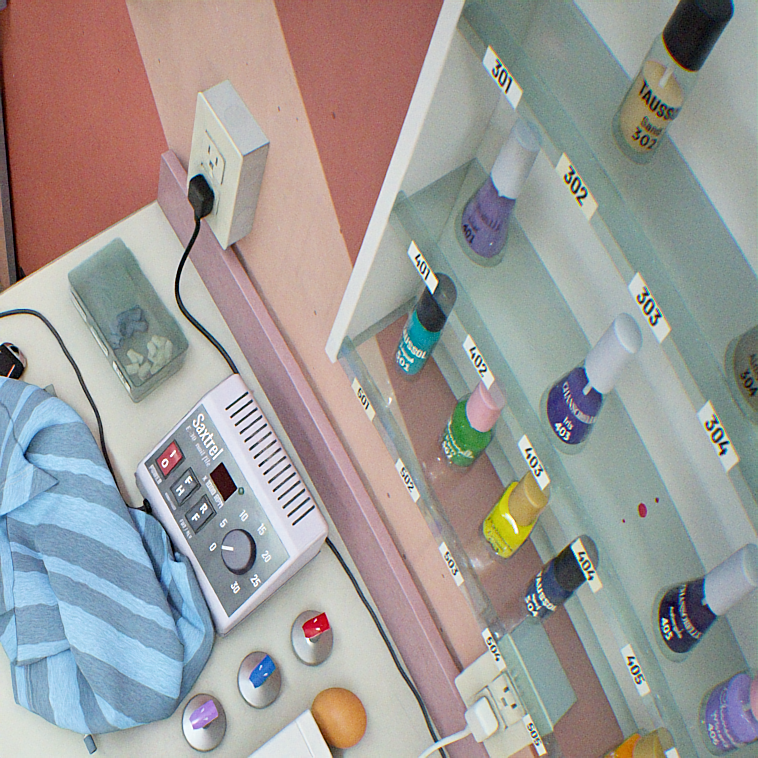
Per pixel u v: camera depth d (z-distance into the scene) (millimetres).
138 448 939
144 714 831
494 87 465
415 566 838
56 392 954
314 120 707
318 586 902
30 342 970
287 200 802
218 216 869
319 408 879
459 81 437
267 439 863
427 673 840
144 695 830
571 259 477
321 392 889
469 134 494
